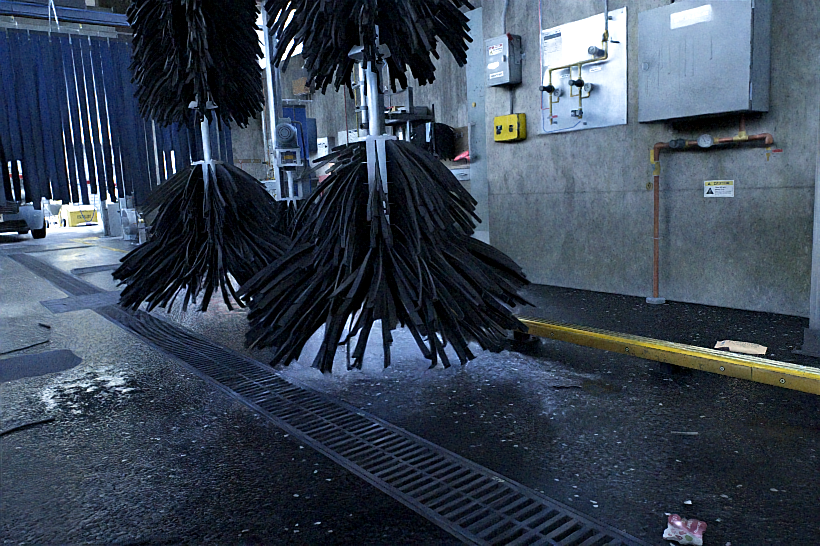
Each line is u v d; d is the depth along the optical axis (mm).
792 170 2861
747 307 3101
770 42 2855
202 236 3257
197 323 3490
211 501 1470
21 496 1545
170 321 3587
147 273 3014
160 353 2871
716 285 3211
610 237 3676
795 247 2893
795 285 2914
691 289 3321
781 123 2872
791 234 2899
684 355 2096
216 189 3123
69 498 1521
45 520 1423
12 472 1685
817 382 1782
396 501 1424
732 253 3125
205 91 3008
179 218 3236
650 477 1473
